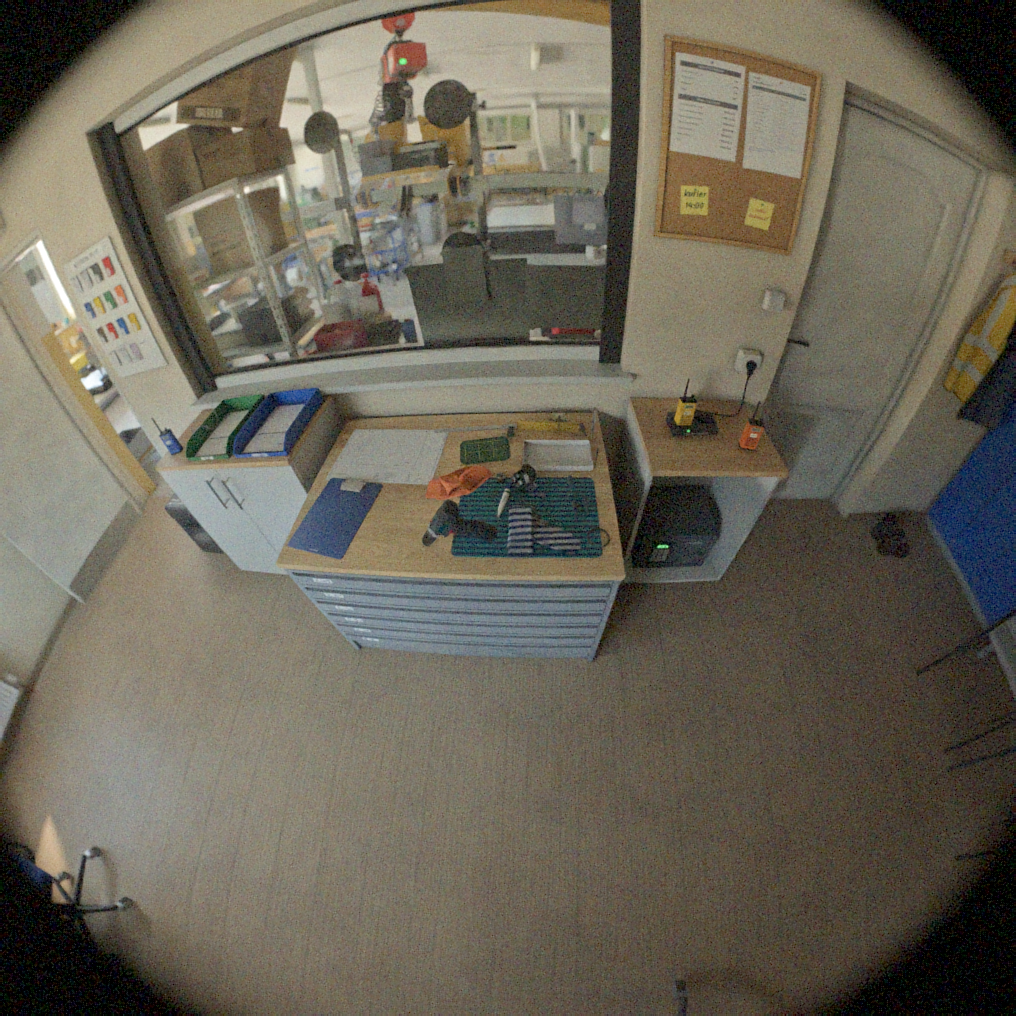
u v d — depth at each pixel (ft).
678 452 4.121
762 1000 1.734
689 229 3.281
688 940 2.524
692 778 3.912
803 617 5.189
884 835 2.707
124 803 3.341
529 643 4.696
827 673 4.503
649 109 2.498
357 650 5.422
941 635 4.382
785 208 2.905
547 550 3.628
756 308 3.820
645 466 4.218
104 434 6.587
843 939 1.954
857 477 5.981
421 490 4.266
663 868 3.202
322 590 4.095
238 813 3.635
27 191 2.166
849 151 2.579
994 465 4.124
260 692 4.905
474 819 3.813
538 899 3.105
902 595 5.081
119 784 3.526
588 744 4.384
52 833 2.546
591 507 3.952
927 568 5.329
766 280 3.556
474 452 4.630
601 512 3.907
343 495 4.272
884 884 2.249
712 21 1.742
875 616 4.941
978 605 4.367
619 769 4.123
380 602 4.121
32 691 4.144
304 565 3.642
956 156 2.013
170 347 4.447
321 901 2.985
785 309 3.757
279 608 5.924
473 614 4.178
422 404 5.184
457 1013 2.104
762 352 4.215
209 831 3.380
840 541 6.069
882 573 5.460
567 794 3.971
